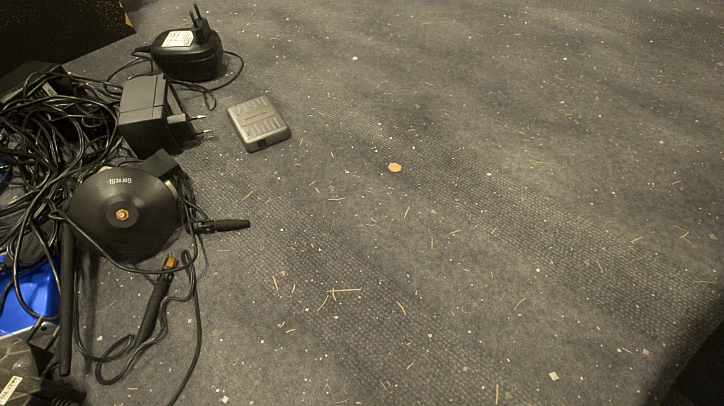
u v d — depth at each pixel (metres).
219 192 0.369
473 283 0.302
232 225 0.335
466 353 0.269
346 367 0.266
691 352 0.265
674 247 0.316
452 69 0.484
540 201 0.350
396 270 0.311
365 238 0.331
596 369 0.260
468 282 0.303
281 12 0.593
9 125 0.374
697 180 0.359
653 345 0.269
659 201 0.346
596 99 0.438
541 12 0.567
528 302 0.291
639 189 0.355
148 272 0.272
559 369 0.261
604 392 0.251
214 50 0.460
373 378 0.261
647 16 0.550
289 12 0.592
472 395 0.253
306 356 0.272
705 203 0.343
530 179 0.367
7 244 0.304
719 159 0.375
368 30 0.551
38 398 0.225
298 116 0.436
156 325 0.289
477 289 0.299
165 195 0.322
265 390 0.259
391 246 0.326
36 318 0.281
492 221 0.338
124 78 0.495
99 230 0.299
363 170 0.381
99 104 0.396
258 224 0.344
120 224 0.300
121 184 0.306
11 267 0.297
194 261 0.296
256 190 0.369
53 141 0.383
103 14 0.523
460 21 0.558
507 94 0.449
